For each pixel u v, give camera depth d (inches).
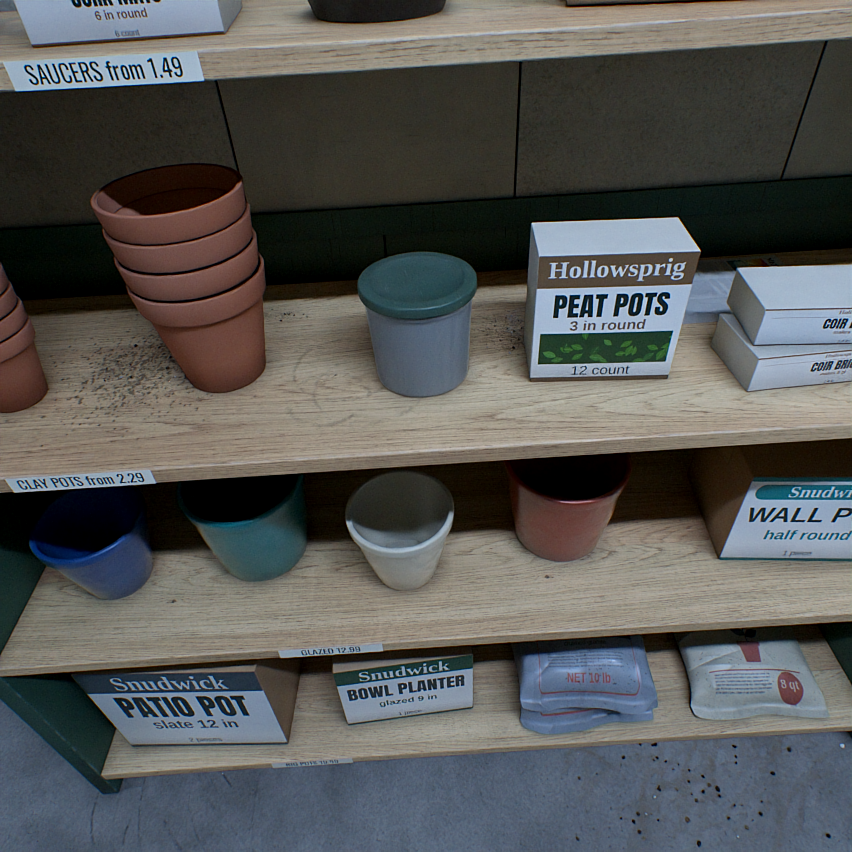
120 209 27.43
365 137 34.62
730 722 48.98
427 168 35.86
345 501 46.26
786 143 35.87
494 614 38.57
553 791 49.39
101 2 21.14
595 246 26.54
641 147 35.64
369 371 31.82
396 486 40.55
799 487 36.04
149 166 35.14
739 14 20.43
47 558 36.09
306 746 49.06
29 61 20.32
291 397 30.48
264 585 40.98
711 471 41.81
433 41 20.45
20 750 53.79
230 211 25.69
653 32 20.56
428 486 39.87
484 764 51.12
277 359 33.03
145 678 42.19
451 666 45.74
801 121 35.13
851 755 50.44
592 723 49.06
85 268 38.97
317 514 45.43
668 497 45.10
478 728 49.48
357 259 39.36
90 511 41.18
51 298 40.22
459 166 35.87
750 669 49.61
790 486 36.02
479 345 33.14
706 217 38.57
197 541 44.05
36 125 33.53
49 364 33.66
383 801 49.42
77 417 30.07
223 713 45.61
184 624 39.07
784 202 37.88
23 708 40.70
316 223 37.43
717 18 20.41
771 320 27.63
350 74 32.56
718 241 39.66
